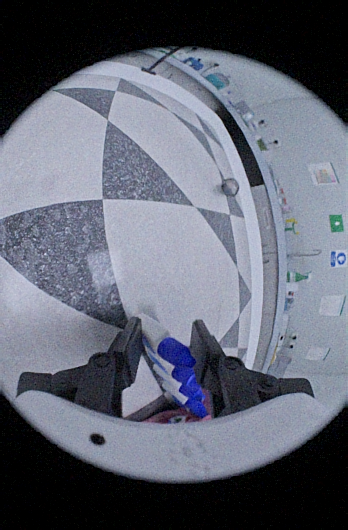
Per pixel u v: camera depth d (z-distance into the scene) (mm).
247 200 375
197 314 166
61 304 64
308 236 708
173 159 139
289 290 681
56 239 63
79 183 70
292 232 815
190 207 159
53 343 53
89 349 73
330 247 558
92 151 70
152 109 106
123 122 82
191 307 157
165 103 123
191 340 84
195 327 78
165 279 130
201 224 174
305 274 782
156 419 96
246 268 310
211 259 189
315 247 674
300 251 791
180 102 156
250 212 384
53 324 57
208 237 185
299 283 835
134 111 87
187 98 185
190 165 164
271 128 543
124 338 56
